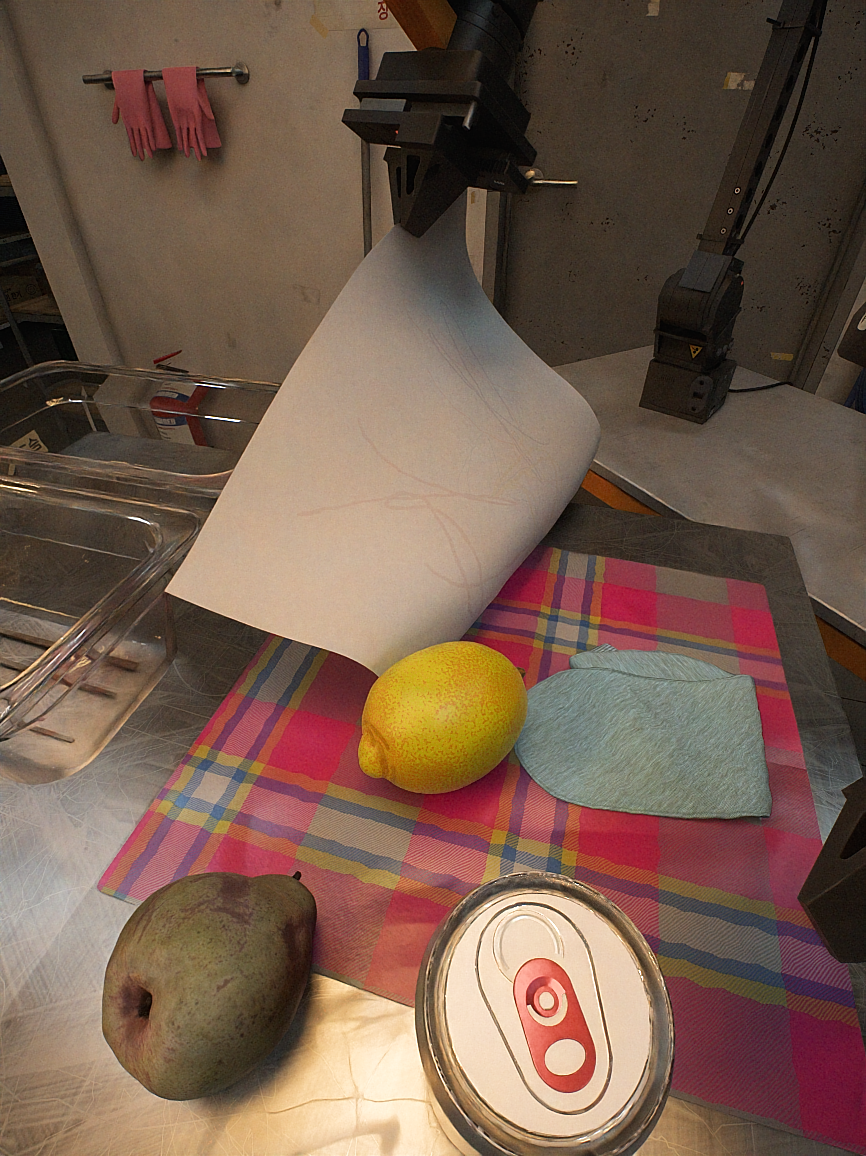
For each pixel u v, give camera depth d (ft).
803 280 4.500
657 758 1.029
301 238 5.075
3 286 11.182
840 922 0.436
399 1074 0.712
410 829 0.959
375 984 0.786
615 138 4.274
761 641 1.292
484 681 0.917
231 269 5.443
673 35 3.812
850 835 0.480
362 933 0.836
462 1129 0.348
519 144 1.082
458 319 1.414
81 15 4.400
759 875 0.896
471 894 0.434
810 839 0.940
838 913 0.437
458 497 1.239
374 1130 0.670
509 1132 0.343
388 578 1.091
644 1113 0.341
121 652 1.271
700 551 1.557
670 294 2.291
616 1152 0.325
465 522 1.222
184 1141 0.659
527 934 0.419
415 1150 0.656
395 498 1.186
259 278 5.423
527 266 5.027
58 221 5.441
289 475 1.128
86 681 1.207
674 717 1.103
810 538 1.877
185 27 4.274
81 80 4.715
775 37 1.876
